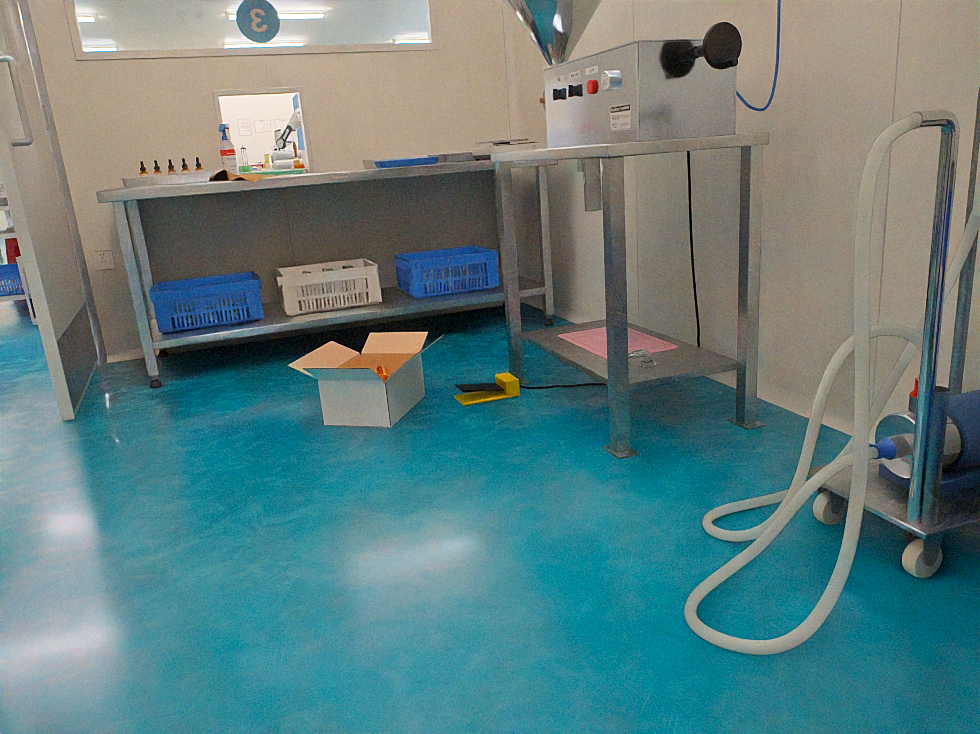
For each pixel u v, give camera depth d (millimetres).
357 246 3663
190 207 3365
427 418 2336
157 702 1164
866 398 1948
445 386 2646
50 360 2499
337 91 3463
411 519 1691
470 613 1329
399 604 1372
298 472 1998
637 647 1206
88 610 1428
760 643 1194
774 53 2055
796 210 2073
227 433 2338
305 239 3570
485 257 3388
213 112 3306
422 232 3758
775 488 1706
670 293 2730
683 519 1599
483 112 3721
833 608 1266
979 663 1114
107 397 2825
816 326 2073
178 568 1556
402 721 1086
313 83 3419
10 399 2897
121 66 3146
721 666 1149
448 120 3671
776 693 1085
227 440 2277
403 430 2248
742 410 2073
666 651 1192
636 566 1436
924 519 1289
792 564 1403
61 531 1762
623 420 1931
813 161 1986
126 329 3393
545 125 3485
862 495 1409
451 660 1209
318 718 1104
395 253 3736
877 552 1422
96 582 1526
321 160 3510
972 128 1563
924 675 1098
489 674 1170
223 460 2121
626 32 2723
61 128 3124
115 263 3314
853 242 1905
